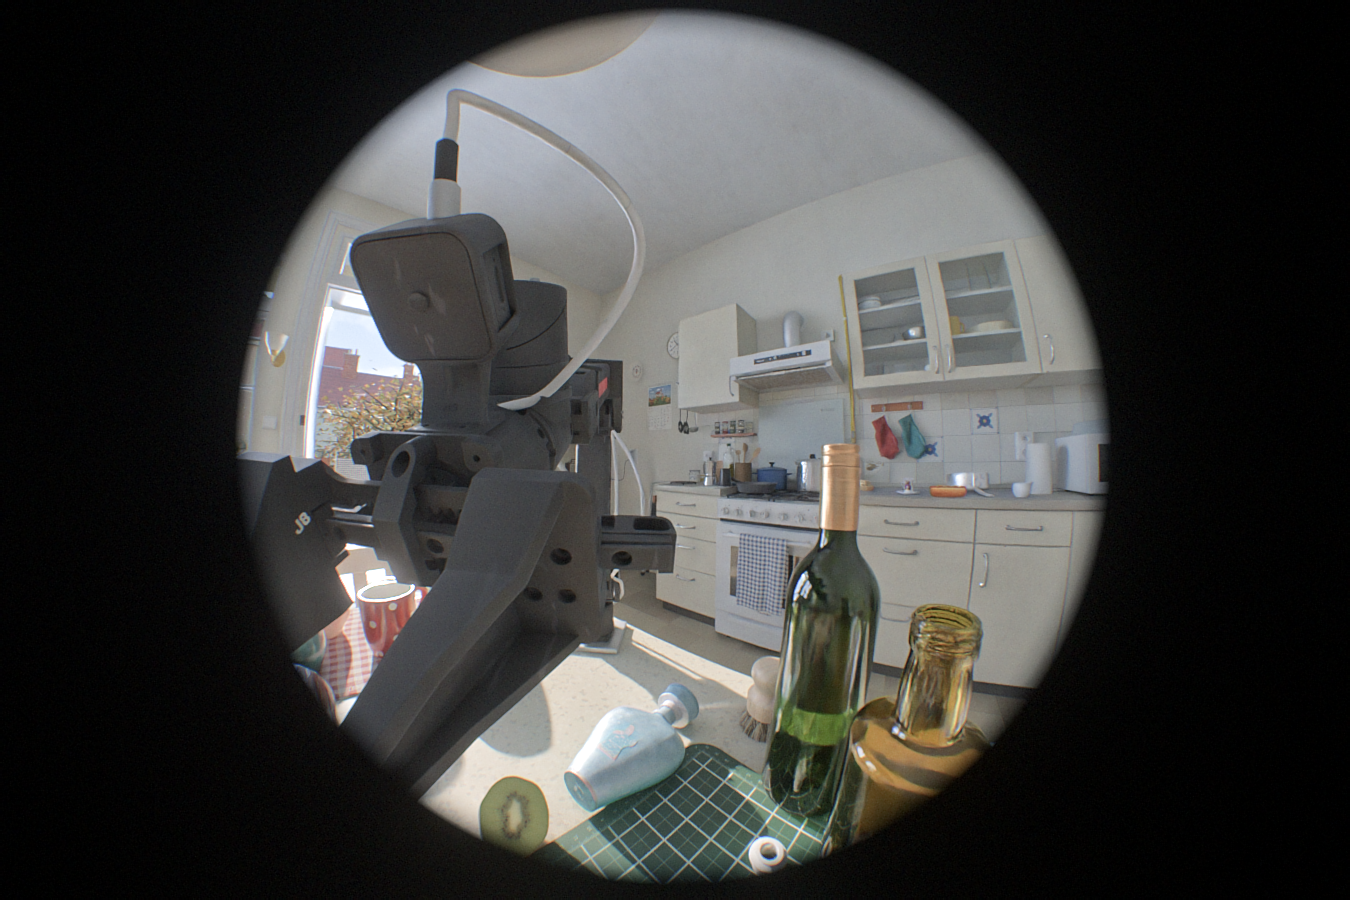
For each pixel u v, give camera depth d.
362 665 0.301
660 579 2.008
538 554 0.065
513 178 1.748
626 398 3.137
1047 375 0.998
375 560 0.593
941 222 1.454
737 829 0.166
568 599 0.085
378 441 0.087
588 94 1.223
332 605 0.075
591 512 0.073
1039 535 0.839
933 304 1.282
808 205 2.001
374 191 1.568
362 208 1.594
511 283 0.102
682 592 1.891
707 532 1.800
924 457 1.555
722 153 1.633
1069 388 1.074
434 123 1.217
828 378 1.767
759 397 2.232
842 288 1.839
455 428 0.100
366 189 1.528
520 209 2.054
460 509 0.088
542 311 0.140
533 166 1.672
